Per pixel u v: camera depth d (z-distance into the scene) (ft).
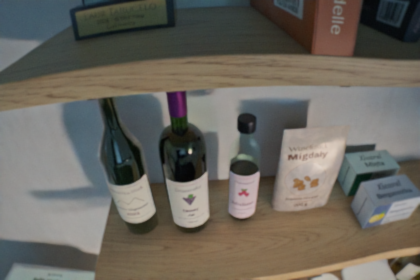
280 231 1.605
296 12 0.681
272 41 0.722
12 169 1.927
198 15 1.081
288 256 1.453
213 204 1.825
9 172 1.948
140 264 1.466
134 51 0.705
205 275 1.400
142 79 0.662
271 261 1.439
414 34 0.767
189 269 1.436
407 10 0.749
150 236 1.631
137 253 1.529
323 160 1.515
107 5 0.840
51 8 1.227
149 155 1.871
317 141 1.462
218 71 0.657
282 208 1.715
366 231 1.508
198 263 1.466
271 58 0.638
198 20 0.990
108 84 0.664
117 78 0.656
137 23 0.887
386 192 1.463
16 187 2.060
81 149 1.821
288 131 1.407
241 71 0.658
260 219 1.696
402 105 1.670
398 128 1.799
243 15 1.052
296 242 1.525
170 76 0.660
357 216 1.598
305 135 1.433
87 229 2.410
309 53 0.638
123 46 0.760
